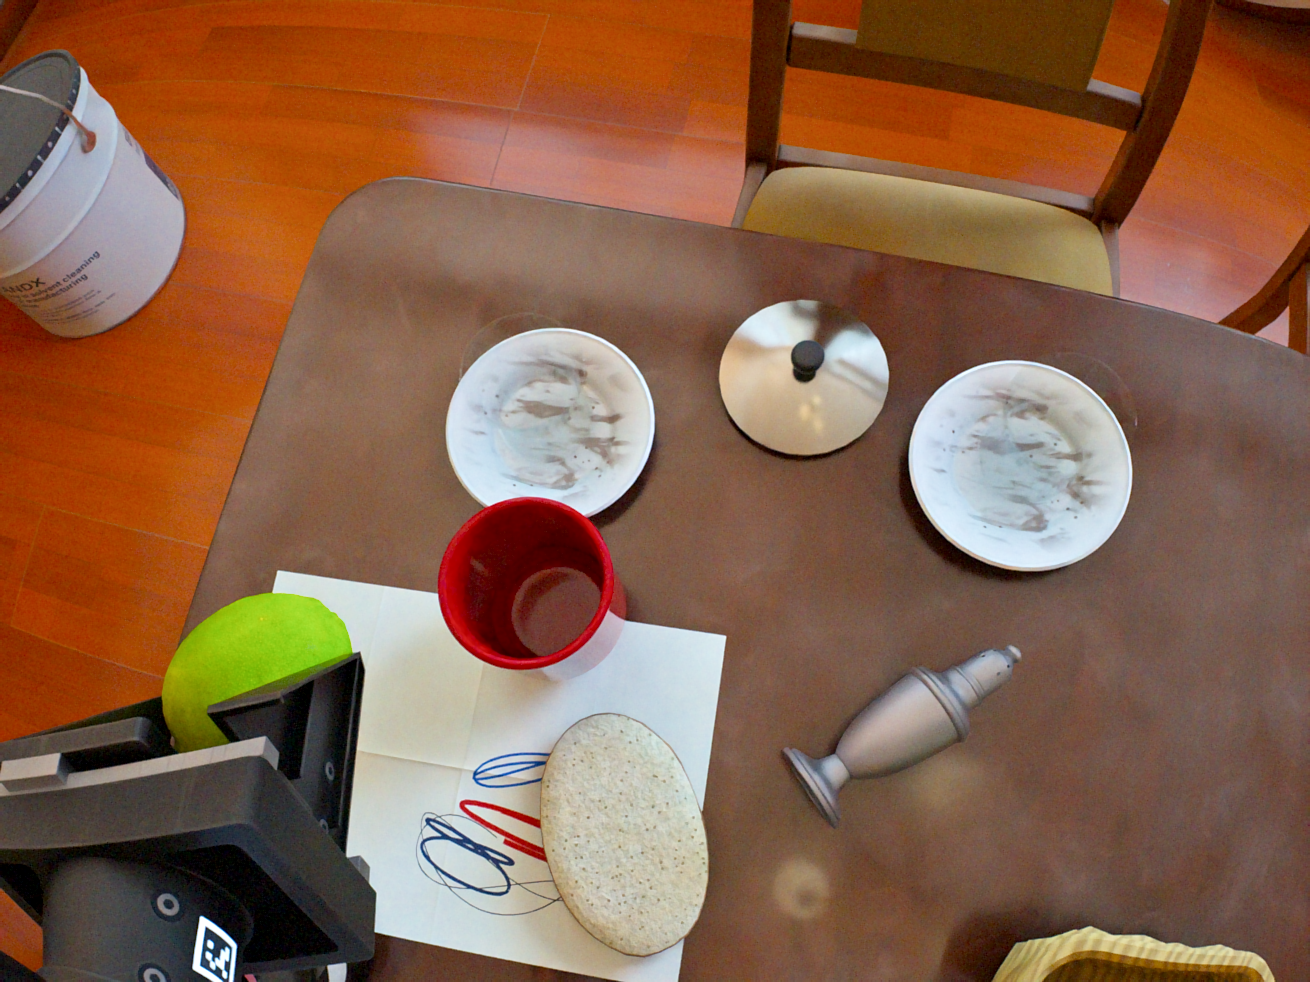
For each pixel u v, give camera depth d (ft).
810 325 1.760
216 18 5.319
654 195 4.732
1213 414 1.710
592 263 1.890
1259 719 1.567
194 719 1.002
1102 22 2.252
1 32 5.532
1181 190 4.516
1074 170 4.583
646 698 1.669
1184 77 2.295
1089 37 2.325
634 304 1.860
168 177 5.000
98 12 5.565
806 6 4.946
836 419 1.722
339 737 0.980
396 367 1.870
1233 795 1.539
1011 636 1.646
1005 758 1.597
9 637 4.452
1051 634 1.641
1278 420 1.695
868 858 1.577
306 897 0.748
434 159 4.892
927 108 4.731
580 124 4.870
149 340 4.778
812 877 1.577
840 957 1.542
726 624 1.692
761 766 1.628
